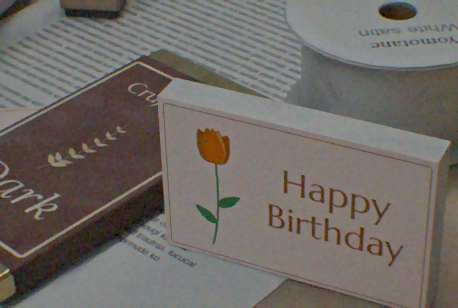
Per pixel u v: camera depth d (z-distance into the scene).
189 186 0.392
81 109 0.459
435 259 0.370
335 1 0.457
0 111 0.481
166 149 0.388
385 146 0.351
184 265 0.401
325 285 0.388
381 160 0.353
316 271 0.386
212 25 0.536
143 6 0.553
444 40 0.430
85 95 0.467
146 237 0.414
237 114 0.368
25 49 0.524
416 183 0.351
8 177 0.423
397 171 0.352
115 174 0.423
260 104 0.372
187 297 0.388
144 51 0.519
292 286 0.391
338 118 0.364
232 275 0.396
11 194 0.415
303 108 0.369
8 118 0.477
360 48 0.427
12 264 0.384
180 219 0.401
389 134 0.356
